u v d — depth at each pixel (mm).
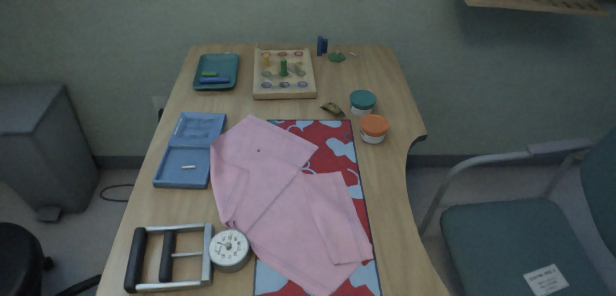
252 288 647
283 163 862
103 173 1799
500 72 1483
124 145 1713
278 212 766
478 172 1883
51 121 1339
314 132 958
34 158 1311
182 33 1314
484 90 1549
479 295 944
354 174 854
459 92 1553
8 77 1402
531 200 1178
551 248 1052
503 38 1368
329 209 762
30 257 961
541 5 1059
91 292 1347
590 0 1139
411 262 693
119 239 707
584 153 1872
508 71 1480
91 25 1269
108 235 1540
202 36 1326
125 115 1580
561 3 1088
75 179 1531
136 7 1233
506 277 983
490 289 956
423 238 1586
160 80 1457
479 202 1232
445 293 648
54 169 1378
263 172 847
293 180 832
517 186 1817
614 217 954
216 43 1349
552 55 1426
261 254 691
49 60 1360
